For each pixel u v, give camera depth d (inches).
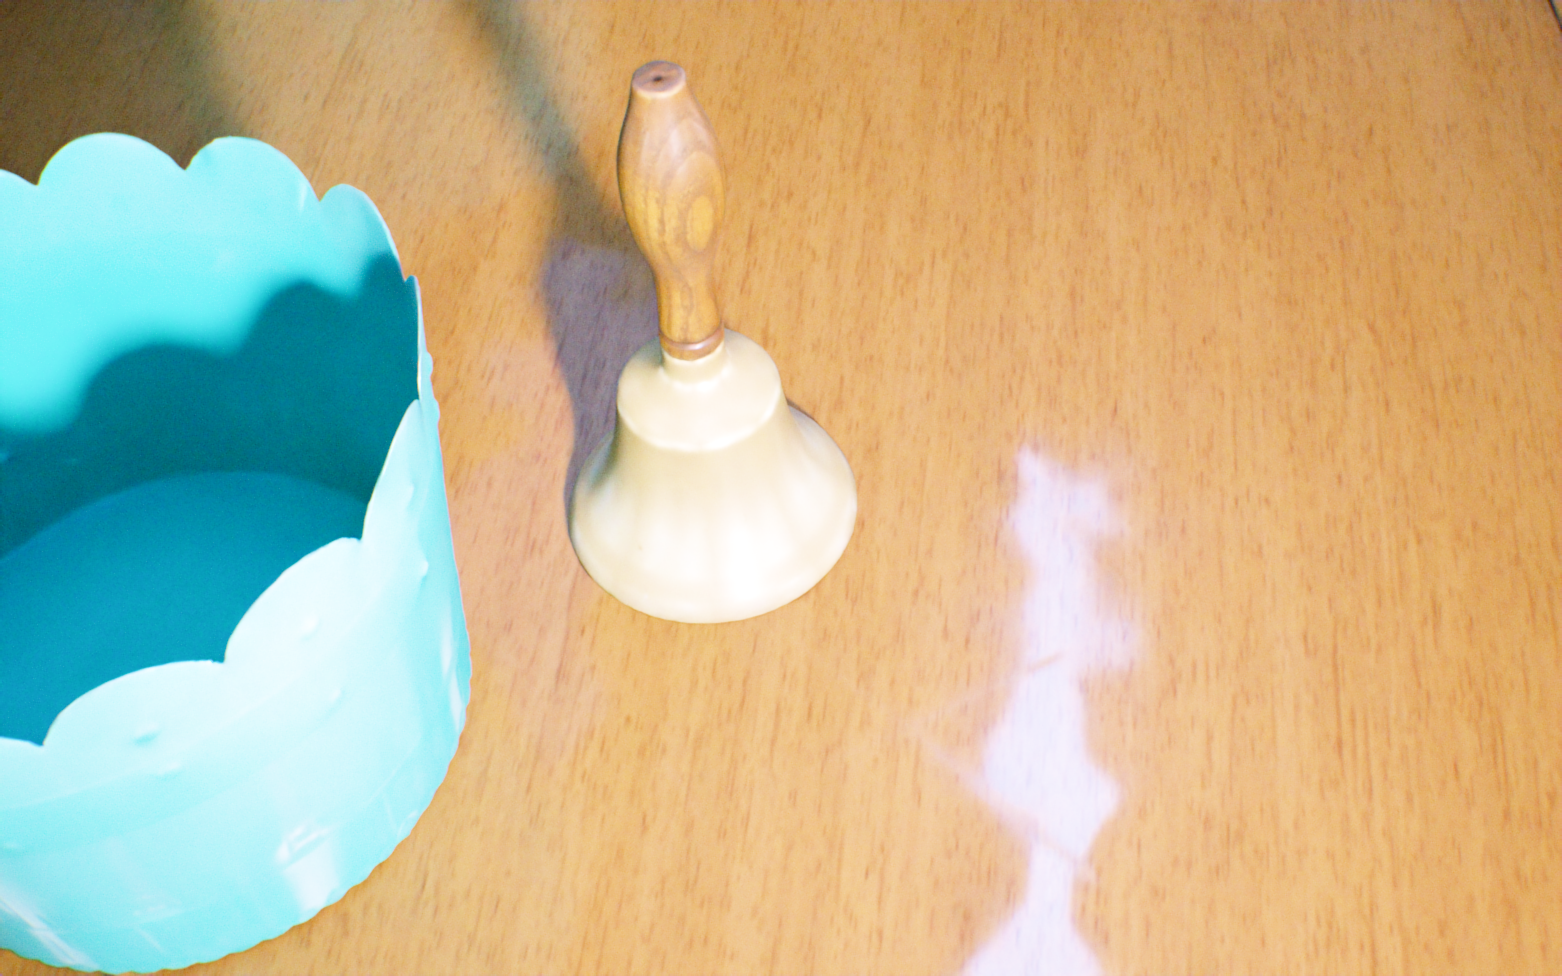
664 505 21.62
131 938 18.95
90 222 21.00
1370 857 19.80
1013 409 23.79
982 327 24.65
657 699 21.49
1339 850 19.87
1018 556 22.43
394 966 19.64
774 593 22.02
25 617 22.52
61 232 21.00
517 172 26.92
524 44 28.66
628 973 19.48
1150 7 28.45
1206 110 26.99
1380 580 21.93
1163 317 24.60
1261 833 20.05
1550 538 22.15
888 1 28.82
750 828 20.44
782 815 20.51
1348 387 23.73
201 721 16.83
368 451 22.53
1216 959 19.21
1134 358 24.20
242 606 22.38
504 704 21.55
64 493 23.25
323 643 17.41
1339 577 21.99
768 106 27.48
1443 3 28.25
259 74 28.62
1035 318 24.70
